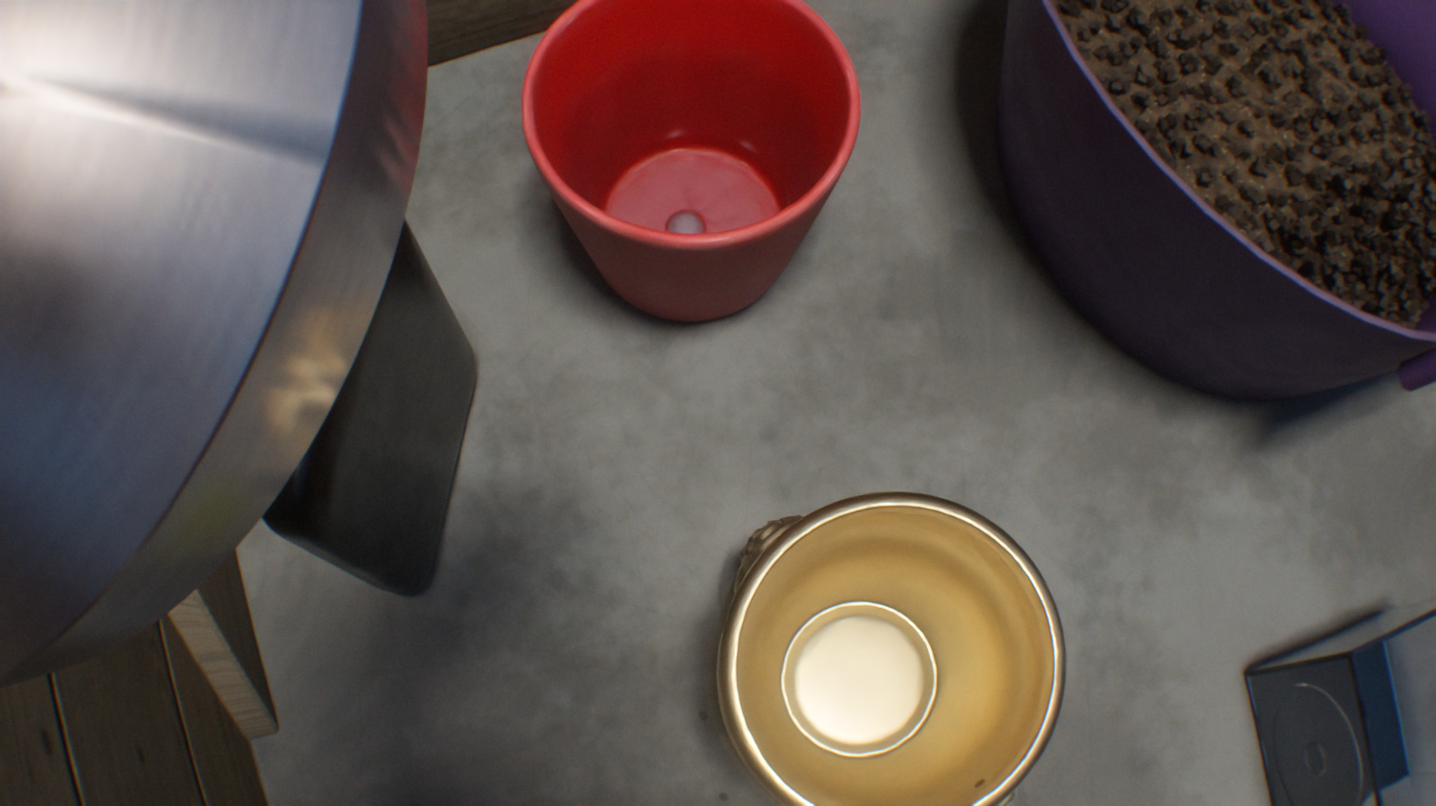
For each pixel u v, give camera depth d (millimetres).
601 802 330
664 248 291
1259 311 283
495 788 330
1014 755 279
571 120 341
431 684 341
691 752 337
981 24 434
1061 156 320
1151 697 345
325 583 350
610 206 390
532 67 305
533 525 359
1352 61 366
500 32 413
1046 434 375
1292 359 306
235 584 339
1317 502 369
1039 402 378
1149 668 348
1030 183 363
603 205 388
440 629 347
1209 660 349
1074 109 291
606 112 361
